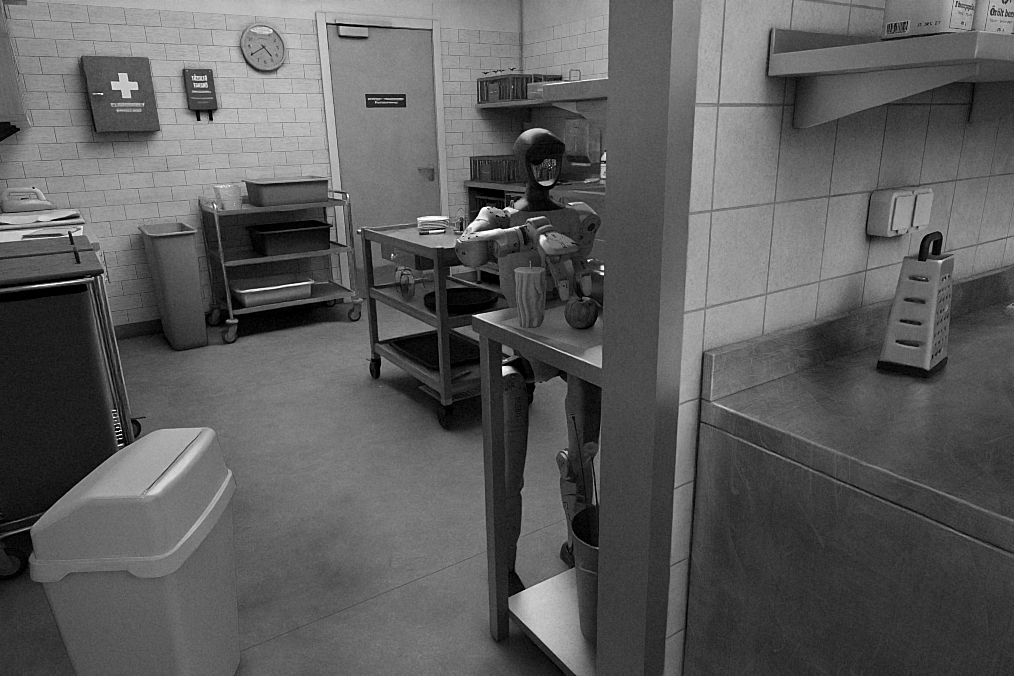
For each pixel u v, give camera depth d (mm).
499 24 5682
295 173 5045
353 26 5026
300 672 1745
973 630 803
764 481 1021
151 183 4542
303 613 1958
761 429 1008
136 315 4677
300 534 2344
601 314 1599
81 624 1388
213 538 1549
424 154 5575
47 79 4109
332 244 5062
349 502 2539
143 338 4667
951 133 1349
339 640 1851
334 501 2548
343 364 4047
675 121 927
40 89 4102
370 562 2183
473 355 3489
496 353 1603
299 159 5037
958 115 1348
